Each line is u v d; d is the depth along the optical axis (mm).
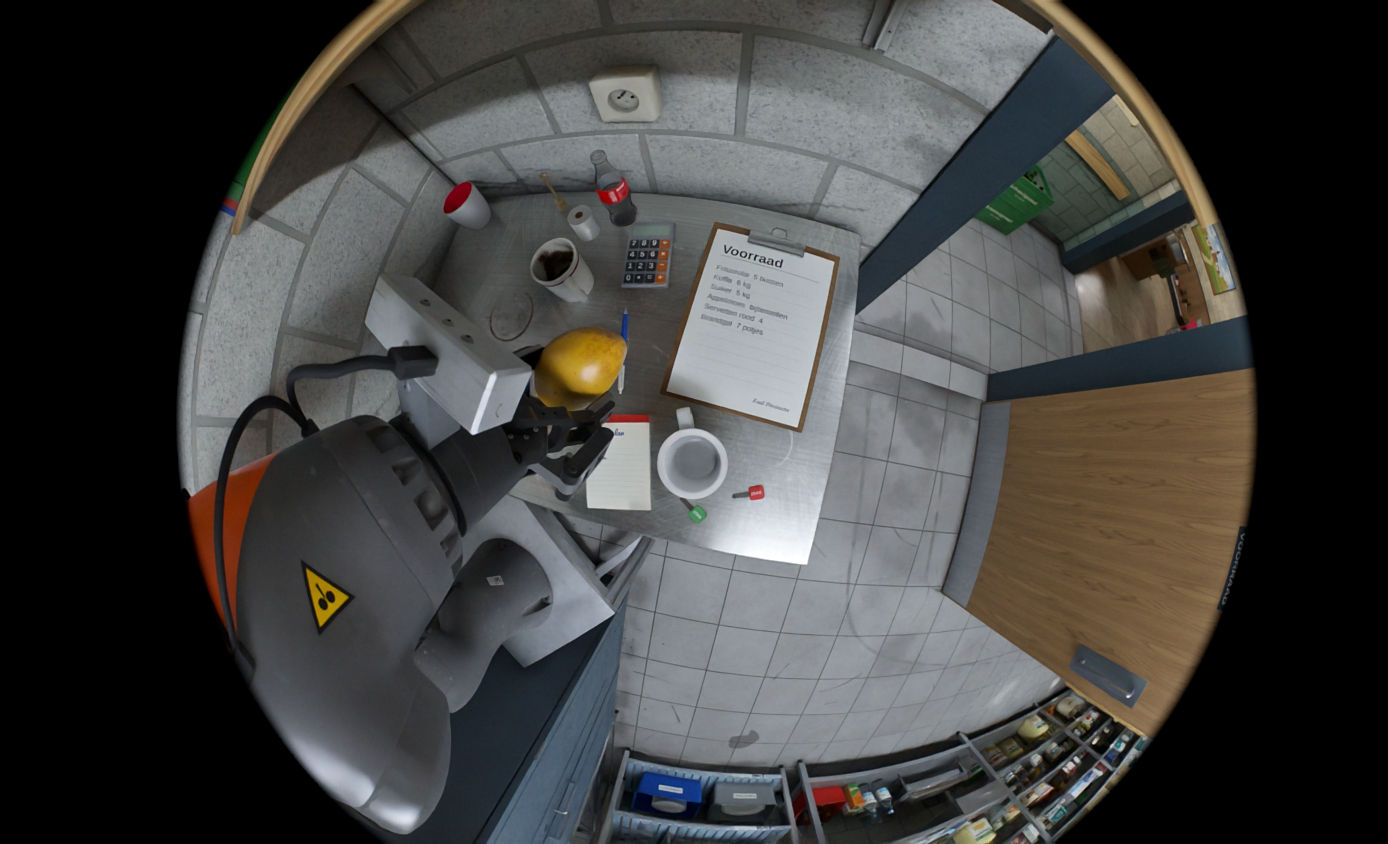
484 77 213
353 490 67
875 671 1381
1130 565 370
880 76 207
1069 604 585
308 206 140
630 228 532
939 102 206
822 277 524
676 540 516
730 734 1368
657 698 1377
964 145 253
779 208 541
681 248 530
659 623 1393
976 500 1324
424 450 116
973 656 1376
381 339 88
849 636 1390
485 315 527
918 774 1125
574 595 645
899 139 296
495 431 152
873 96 241
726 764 1357
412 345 88
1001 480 1174
